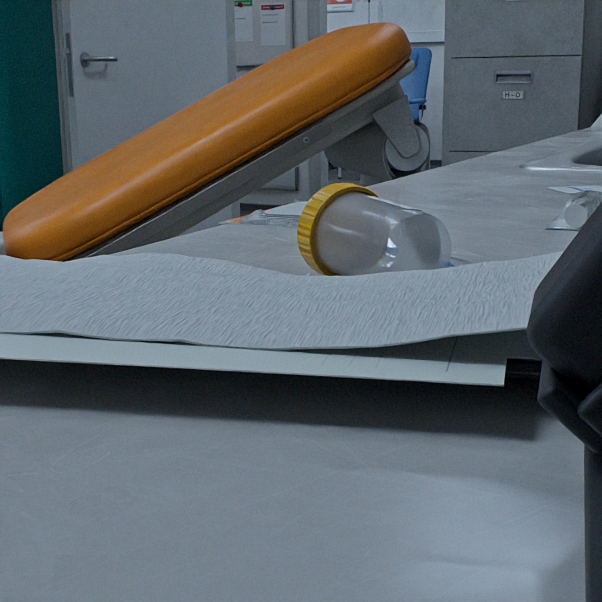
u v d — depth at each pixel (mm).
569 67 3519
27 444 316
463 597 221
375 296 399
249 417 337
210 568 236
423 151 1954
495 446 309
